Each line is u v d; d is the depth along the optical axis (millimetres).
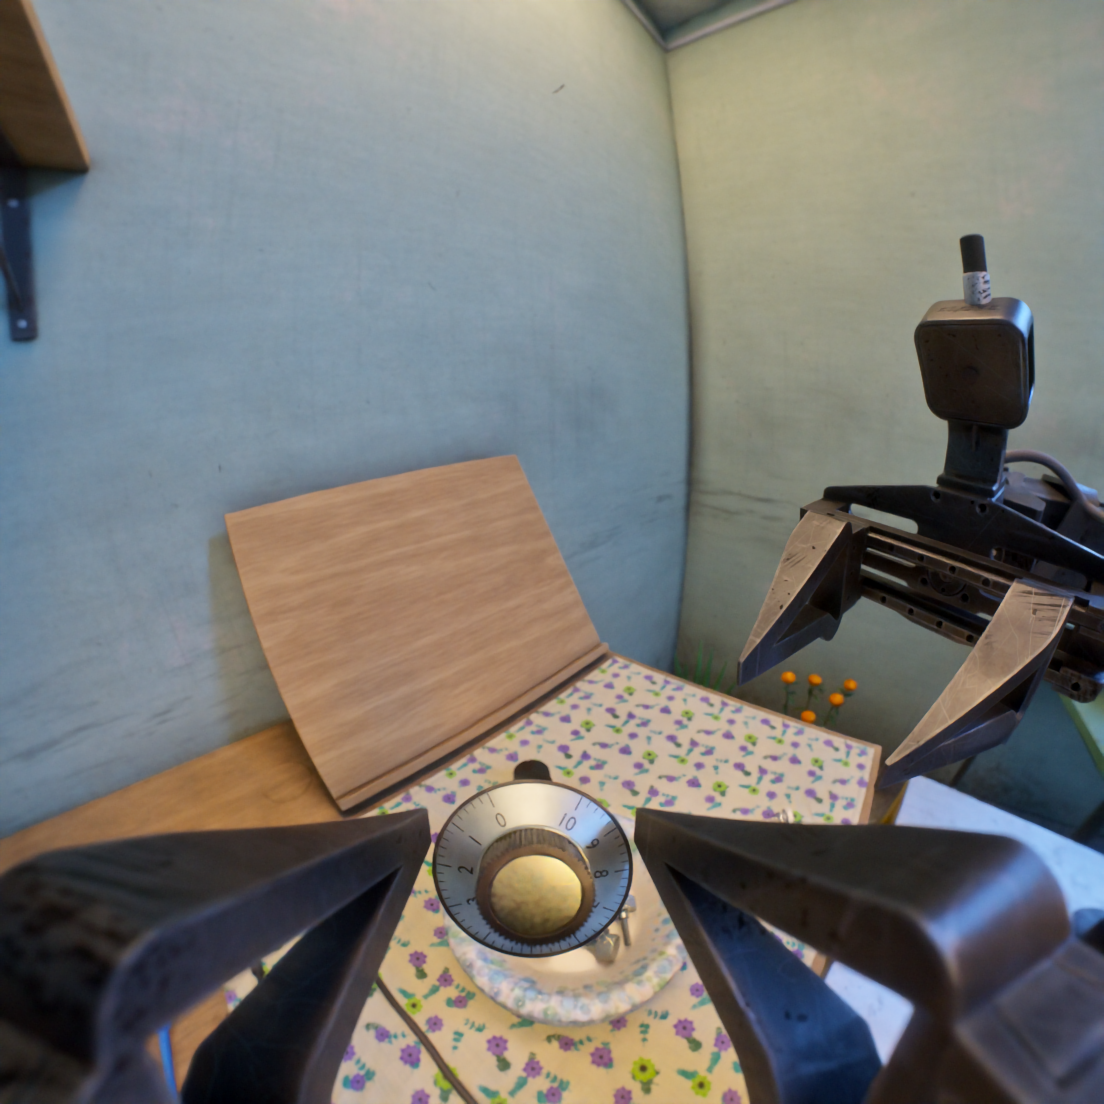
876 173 606
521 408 729
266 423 420
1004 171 406
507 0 399
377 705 419
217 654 413
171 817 279
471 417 656
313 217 374
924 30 361
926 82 420
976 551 113
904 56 418
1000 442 105
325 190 369
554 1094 123
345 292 446
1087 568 71
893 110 500
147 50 152
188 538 369
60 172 151
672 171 927
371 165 397
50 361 204
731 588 1289
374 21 290
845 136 609
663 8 645
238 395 383
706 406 1190
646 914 235
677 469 1213
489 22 401
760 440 1106
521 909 55
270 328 389
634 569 1131
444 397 609
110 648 299
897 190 592
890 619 939
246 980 160
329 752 365
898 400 799
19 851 169
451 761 443
